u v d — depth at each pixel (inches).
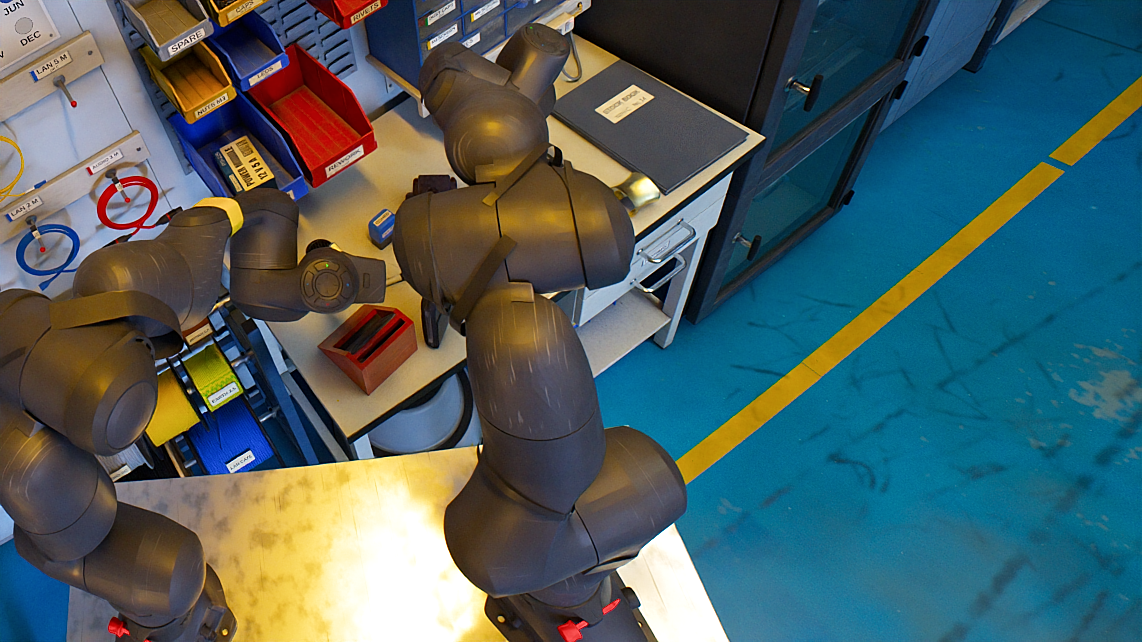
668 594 32.58
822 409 60.99
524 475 24.71
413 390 46.29
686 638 31.13
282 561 40.39
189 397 62.82
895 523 53.37
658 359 69.78
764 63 47.64
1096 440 51.68
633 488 25.61
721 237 58.98
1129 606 44.88
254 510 43.13
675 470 25.92
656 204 48.86
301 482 43.36
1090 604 45.75
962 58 74.54
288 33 56.91
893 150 74.80
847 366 62.53
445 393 62.65
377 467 42.35
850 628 50.13
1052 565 47.93
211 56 49.20
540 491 24.57
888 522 53.60
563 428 23.17
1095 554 47.37
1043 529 49.47
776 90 47.55
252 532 42.20
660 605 32.40
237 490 44.42
